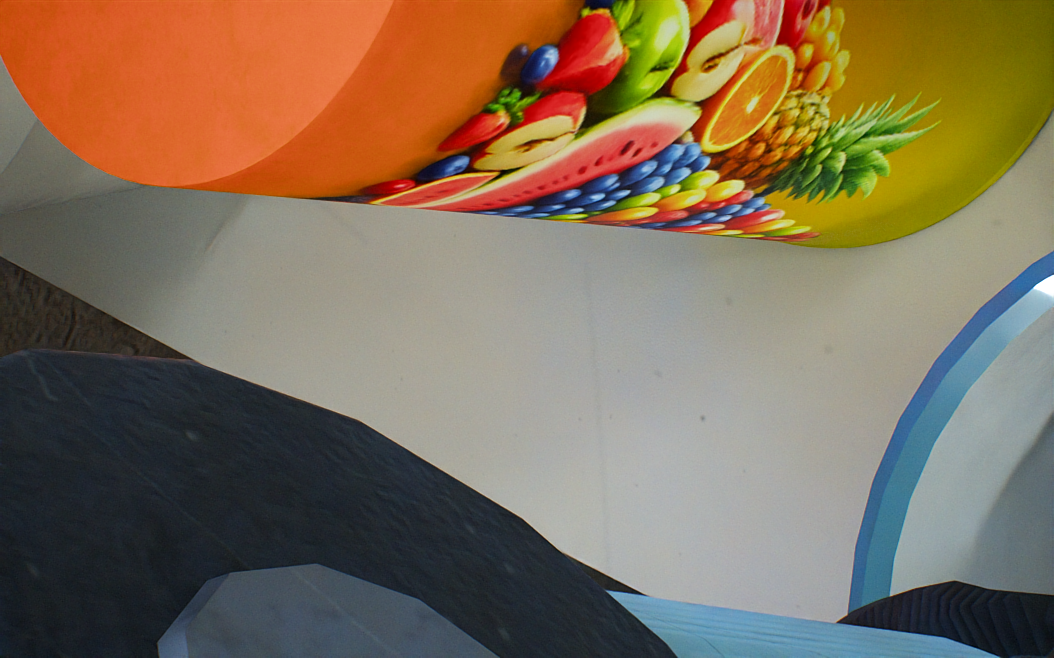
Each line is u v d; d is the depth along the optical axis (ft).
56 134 0.632
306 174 0.600
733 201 0.766
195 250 1.190
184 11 0.593
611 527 1.016
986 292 0.885
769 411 0.957
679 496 0.990
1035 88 0.838
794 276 0.945
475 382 1.065
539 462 1.042
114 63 0.613
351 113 0.569
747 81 0.684
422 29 0.557
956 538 0.606
